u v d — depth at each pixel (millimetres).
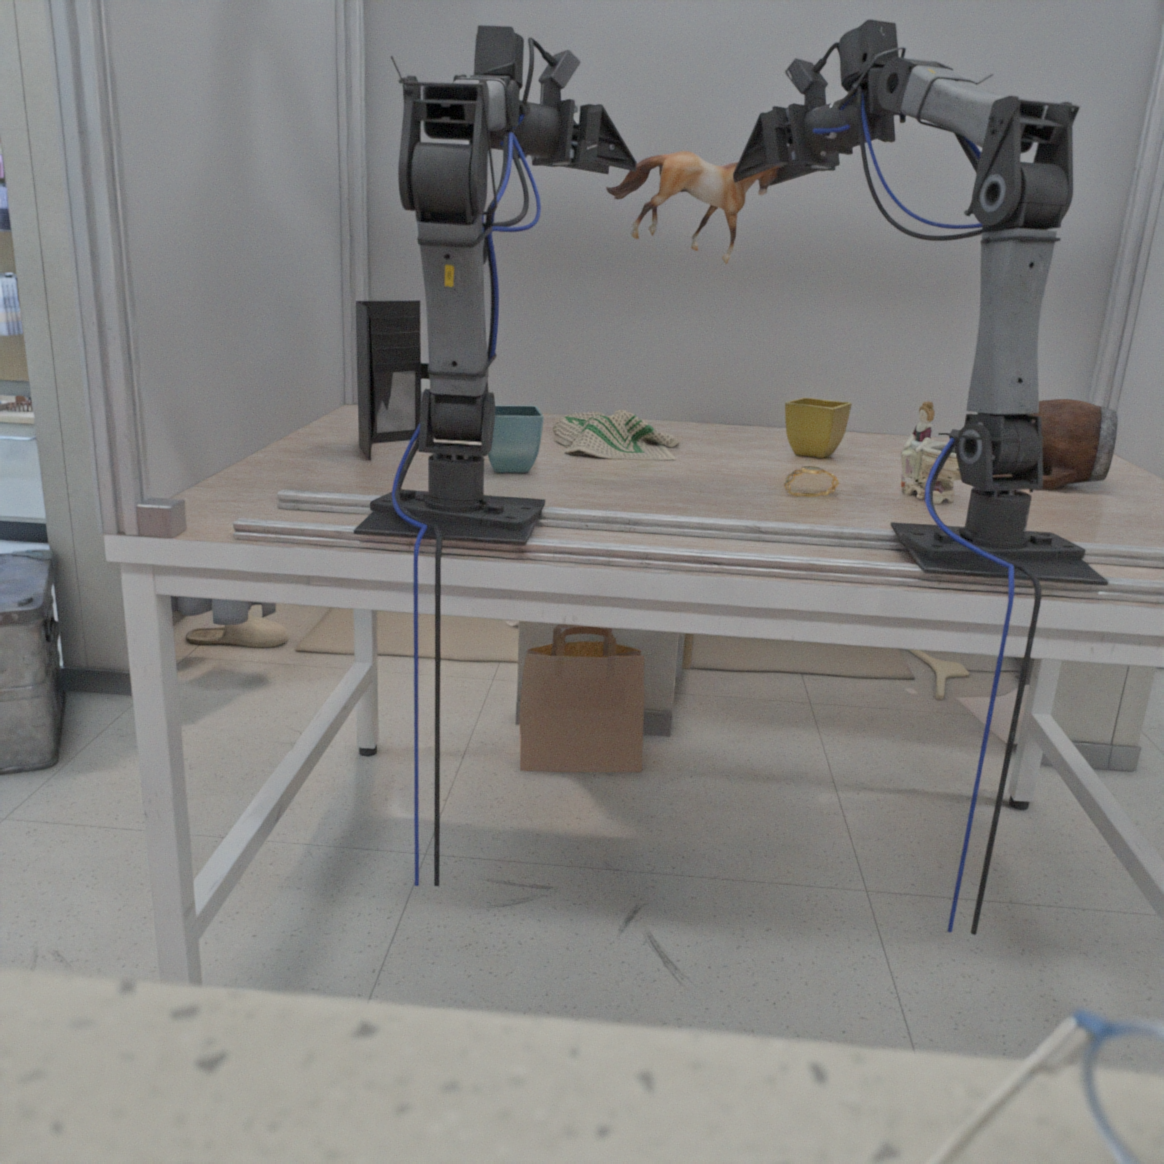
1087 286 1931
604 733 2281
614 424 1750
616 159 1386
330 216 1904
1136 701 2353
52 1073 267
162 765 1294
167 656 1267
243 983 1610
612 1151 253
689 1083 274
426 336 2054
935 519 1144
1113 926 1848
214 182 1417
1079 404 1632
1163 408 1776
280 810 1711
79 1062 271
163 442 1324
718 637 3048
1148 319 1855
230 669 2698
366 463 1592
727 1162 251
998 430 1152
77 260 1100
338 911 1786
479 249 1102
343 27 1858
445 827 2047
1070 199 1115
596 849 2000
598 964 1689
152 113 1238
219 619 2509
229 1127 254
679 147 1912
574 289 2005
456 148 1036
